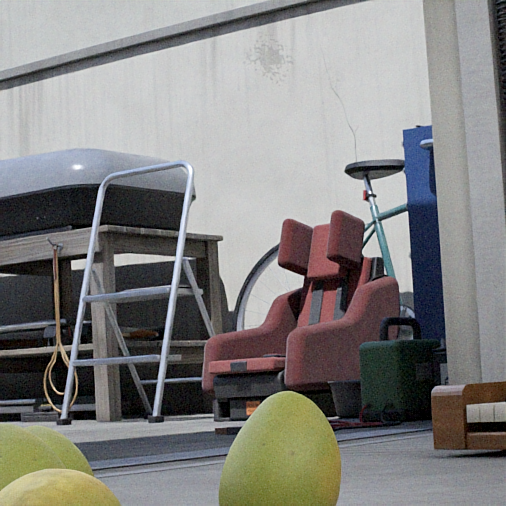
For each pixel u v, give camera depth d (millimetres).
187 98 6137
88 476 704
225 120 6003
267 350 4447
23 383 6681
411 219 3617
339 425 3249
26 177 5407
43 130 6672
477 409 1744
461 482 1363
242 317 5388
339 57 5663
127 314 6293
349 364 4167
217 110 6032
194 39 6128
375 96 5552
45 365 6104
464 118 2616
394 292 4348
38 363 6069
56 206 5333
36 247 5370
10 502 679
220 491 867
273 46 5866
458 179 2619
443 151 2640
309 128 5738
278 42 5852
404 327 4885
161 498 1377
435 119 2654
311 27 5753
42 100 6686
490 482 1337
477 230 2532
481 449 1737
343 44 5654
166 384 6138
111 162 5356
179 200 5665
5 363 5904
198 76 6105
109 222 5371
